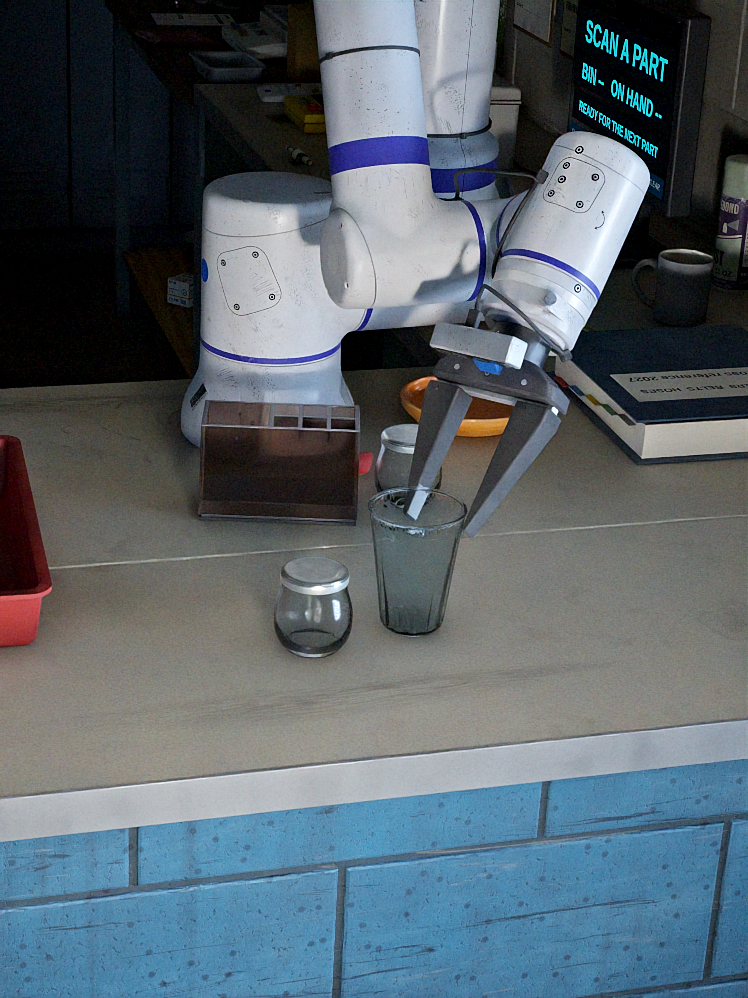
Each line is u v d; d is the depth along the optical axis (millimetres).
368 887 1939
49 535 2000
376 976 1985
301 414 2048
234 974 1936
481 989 2028
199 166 4359
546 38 3916
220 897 1896
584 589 1944
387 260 1909
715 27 3239
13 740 1634
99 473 2149
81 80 5902
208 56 4438
